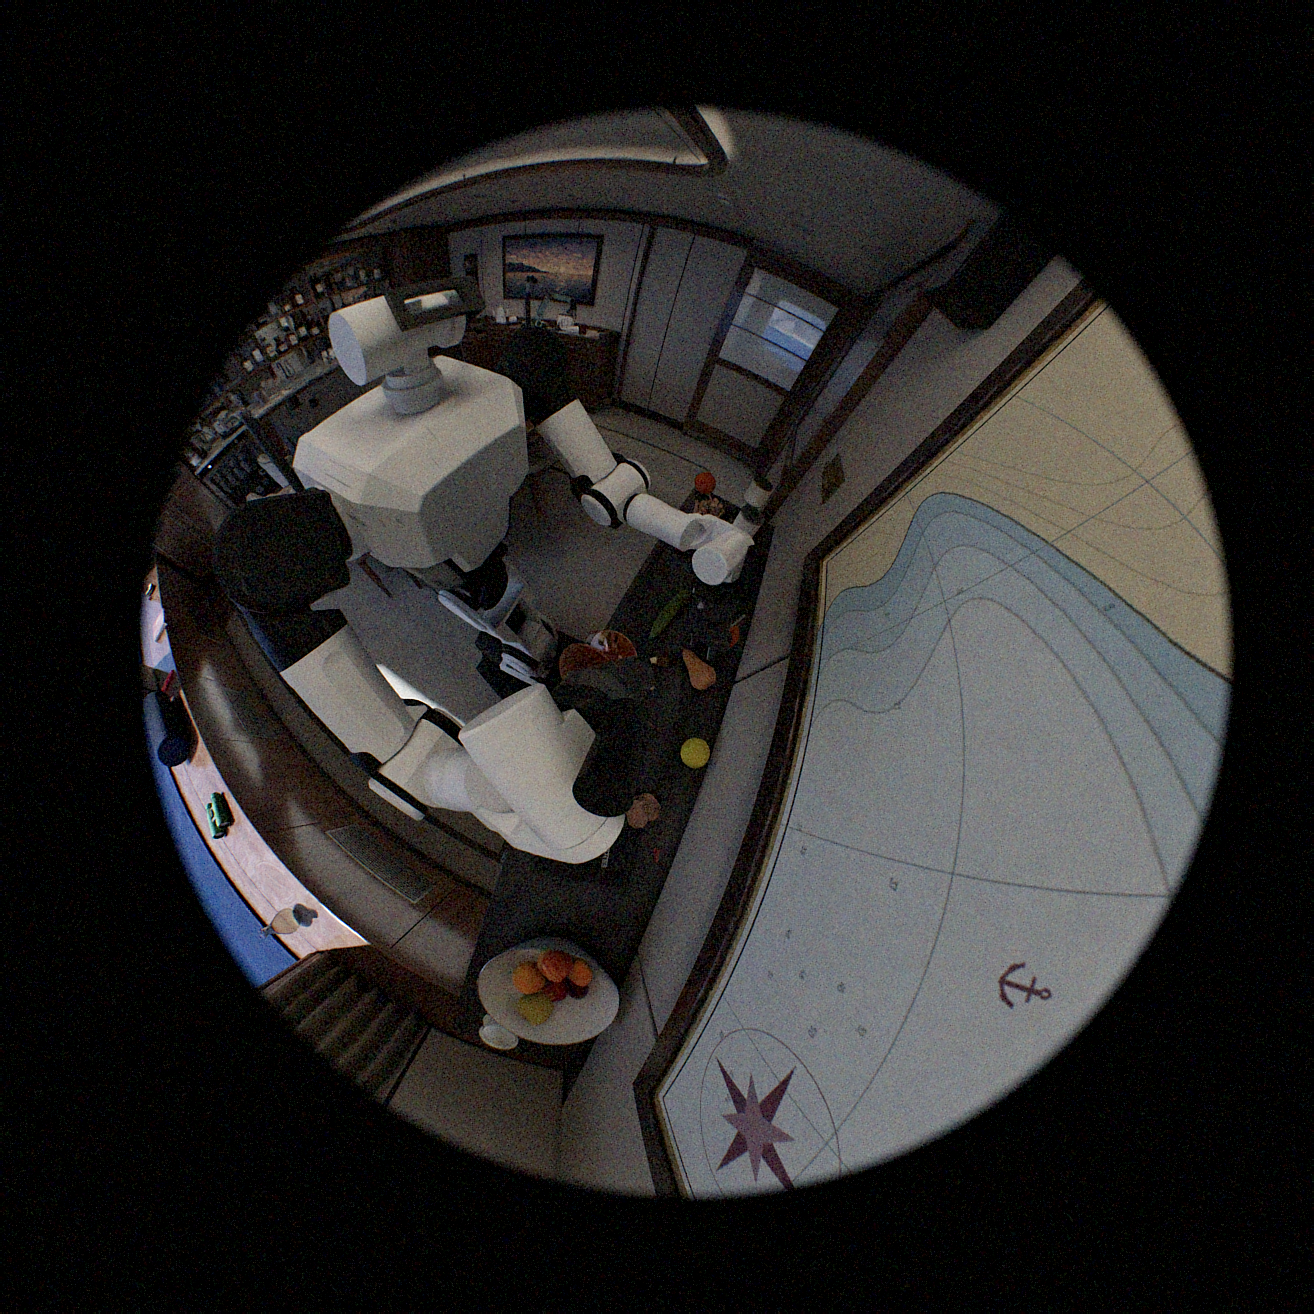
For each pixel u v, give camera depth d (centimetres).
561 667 40.7
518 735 12.3
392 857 62.4
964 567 17.4
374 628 107.1
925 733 16.8
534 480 136.1
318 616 11.5
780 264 84.2
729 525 44.1
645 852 52.3
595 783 12.4
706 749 59.1
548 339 21.5
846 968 10.8
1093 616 6.0
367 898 36.6
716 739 65.6
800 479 93.6
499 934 34.5
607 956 39.7
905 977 7.2
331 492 10.4
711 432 251.6
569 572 161.3
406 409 12.5
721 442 259.2
